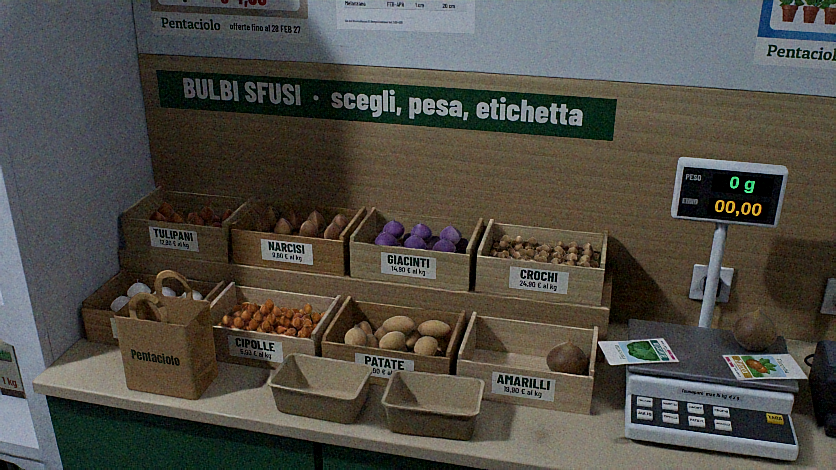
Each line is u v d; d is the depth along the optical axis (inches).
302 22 70.24
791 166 65.37
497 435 59.55
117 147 73.76
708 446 56.94
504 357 68.46
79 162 68.52
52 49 63.53
